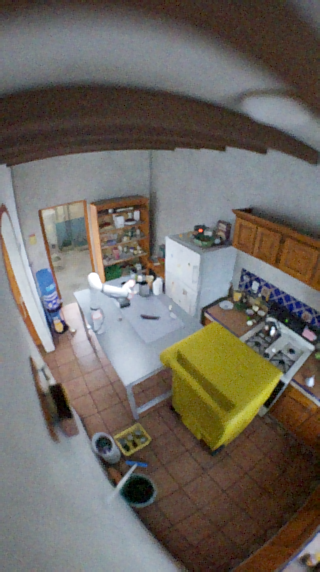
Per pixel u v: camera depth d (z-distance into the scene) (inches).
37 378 42.28
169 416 96.67
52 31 5.61
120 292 91.95
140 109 24.72
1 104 13.47
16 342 38.89
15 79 10.87
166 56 13.35
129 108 23.79
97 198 142.67
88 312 106.90
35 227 124.11
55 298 120.71
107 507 31.35
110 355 84.91
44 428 30.26
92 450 67.93
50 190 119.28
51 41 6.92
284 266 79.32
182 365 71.23
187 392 75.99
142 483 66.23
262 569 19.21
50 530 8.73
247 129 37.58
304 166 68.35
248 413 64.08
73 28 6.15
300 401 73.83
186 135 55.96
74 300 173.04
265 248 84.44
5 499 7.31
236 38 4.72
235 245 97.45
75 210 250.28
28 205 114.34
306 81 7.08
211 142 62.17
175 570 22.27
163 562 23.54
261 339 92.98
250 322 102.28
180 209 142.51
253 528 45.63
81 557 7.84
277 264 82.70
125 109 23.58
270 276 101.06
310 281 71.68
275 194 84.44
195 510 56.30
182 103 27.48
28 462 16.17
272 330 92.21
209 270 105.01
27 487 11.91
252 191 93.69
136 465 68.92
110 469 65.24
